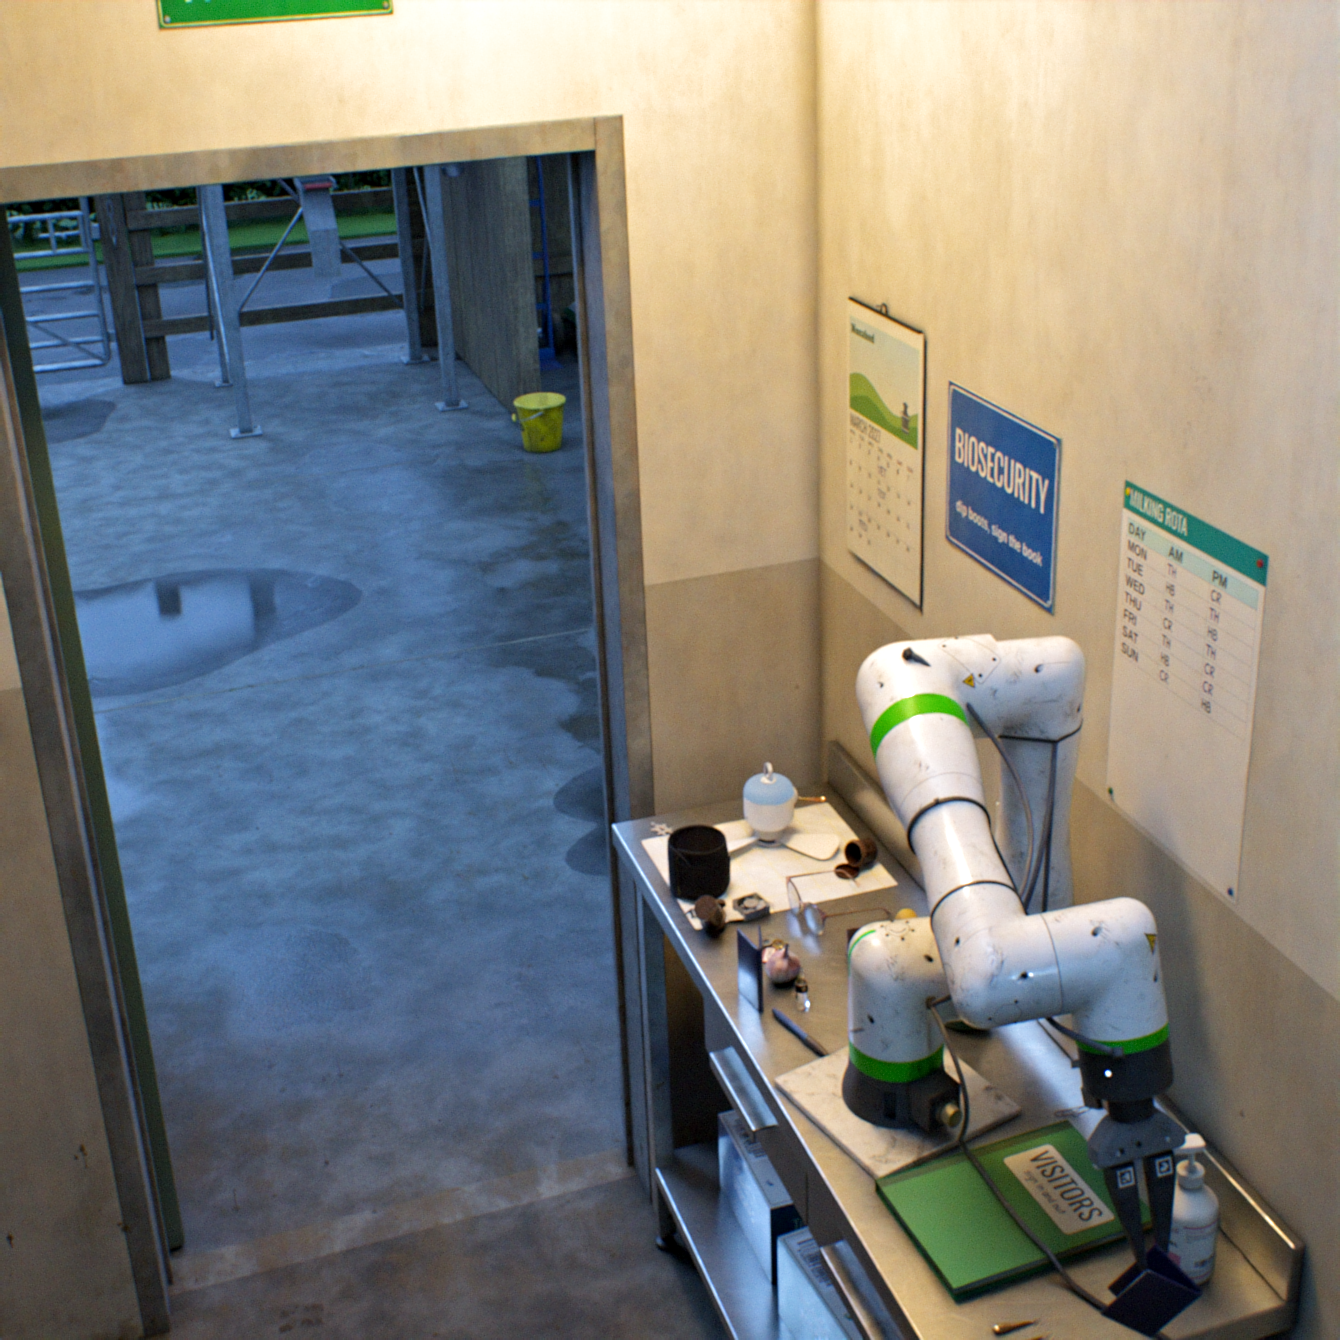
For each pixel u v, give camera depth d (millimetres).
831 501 3185
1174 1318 2085
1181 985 2259
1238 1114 2174
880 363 2868
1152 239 2075
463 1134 3920
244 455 8843
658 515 3154
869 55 2754
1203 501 2053
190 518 7967
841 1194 2307
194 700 6134
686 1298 3435
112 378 10427
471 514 7842
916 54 2597
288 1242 3629
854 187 2883
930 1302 2126
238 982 4514
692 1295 3442
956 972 1874
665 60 2881
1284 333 1864
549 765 5556
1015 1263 2153
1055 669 2184
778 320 3100
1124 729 2302
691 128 2934
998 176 2412
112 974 3264
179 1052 4249
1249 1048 2128
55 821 2994
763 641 3311
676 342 3054
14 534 2811
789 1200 3127
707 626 3262
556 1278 3501
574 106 2860
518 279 8805
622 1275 3500
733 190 2993
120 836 5255
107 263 10022
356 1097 4059
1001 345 2475
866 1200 2294
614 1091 4036
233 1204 3743
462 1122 3959
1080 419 2296
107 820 3258
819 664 3367
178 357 10841
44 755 2949
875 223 2824
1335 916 1926
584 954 4561
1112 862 2385
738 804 3295
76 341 10074
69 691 3148
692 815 3264
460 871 4977
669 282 3013
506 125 2837
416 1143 3899
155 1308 3388
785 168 3009
